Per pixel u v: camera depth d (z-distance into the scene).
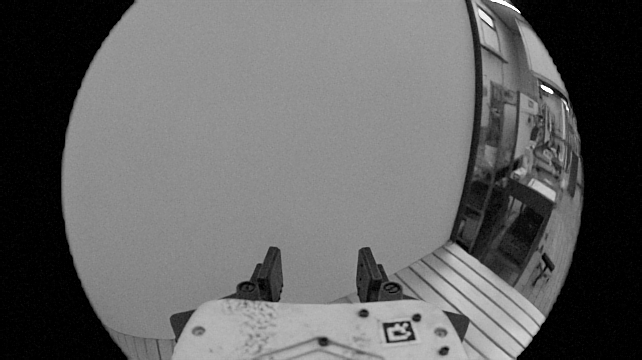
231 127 0.321
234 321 0.067
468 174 0.645
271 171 0.376
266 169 0.371
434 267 0.665
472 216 1.693
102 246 0.261
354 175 0.452
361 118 0.411
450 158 0.579
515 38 5.040
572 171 2.126
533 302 0.993
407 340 0.058
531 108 1.180
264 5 0.263
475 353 0.338
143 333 0.357
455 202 0.680
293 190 0.407
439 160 0.558
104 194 0.246
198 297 0.400
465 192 0.665
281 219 0.418
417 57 0.412
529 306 0.377
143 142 0.263
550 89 4.183
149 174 0.284
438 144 0.534
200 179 0.328
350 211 0.483
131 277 0.312
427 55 0.420
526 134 1.213
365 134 0.428
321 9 0.300
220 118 0.309
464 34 0.446
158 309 0.363
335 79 0.362
